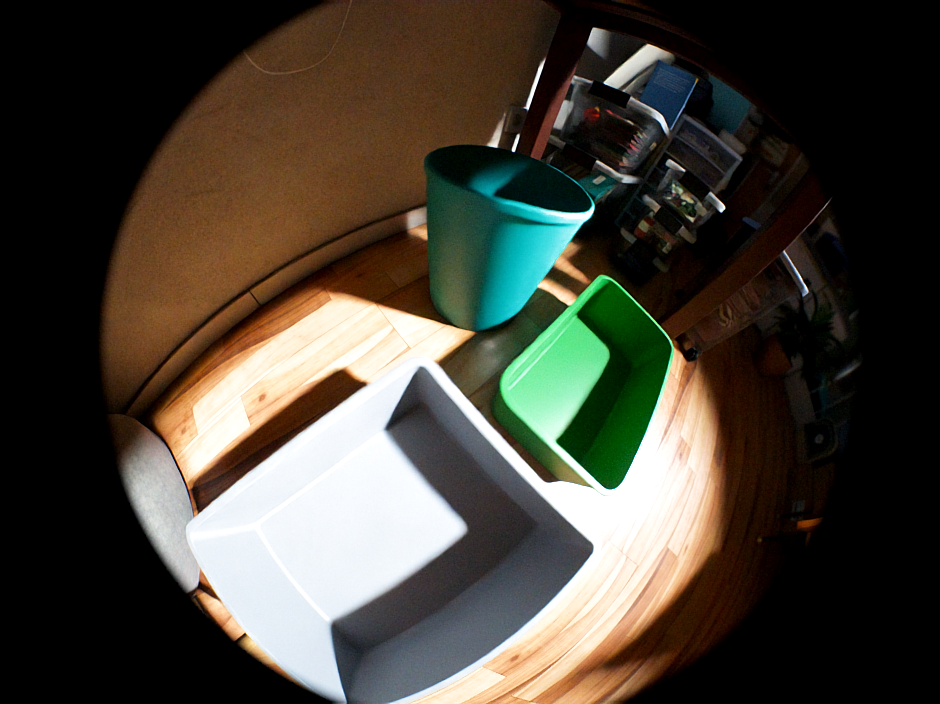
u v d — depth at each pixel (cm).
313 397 31.5
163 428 16.8
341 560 20.7
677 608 19.3
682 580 23.7
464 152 28.5
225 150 11.7
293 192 26.5
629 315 43.5
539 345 30.6
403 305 43.1
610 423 38.7
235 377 28.2
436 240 28.4
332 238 40.8
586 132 44.9
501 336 44.4
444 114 32.9
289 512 21.8
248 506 15.0
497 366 41.2
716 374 57.9
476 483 31.1
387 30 11.2
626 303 42.7
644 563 26.6
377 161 33.8
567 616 20.9
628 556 27.5
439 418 33.8
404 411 32.8
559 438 36.9
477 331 43.3
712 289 33.8
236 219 21.0
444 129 36.4
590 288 39.0
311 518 22.6
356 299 41.6
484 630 13.6
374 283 44.2
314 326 37.0
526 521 29.3
